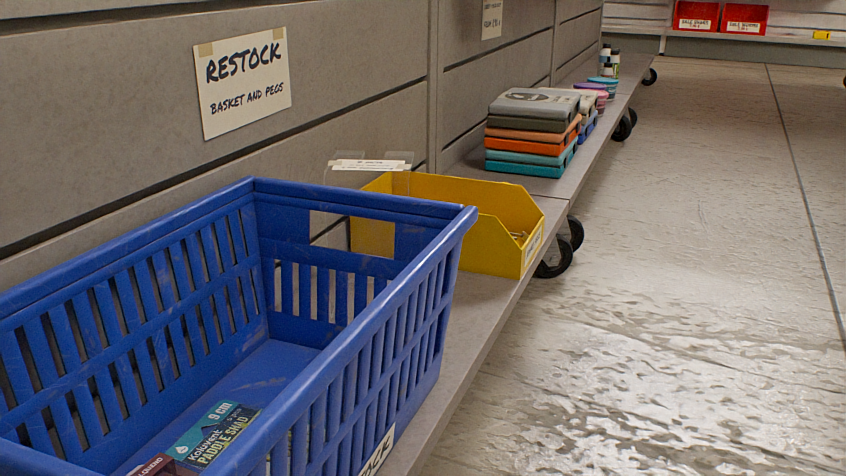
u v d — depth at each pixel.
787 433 0.779
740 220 1.430
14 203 0.448
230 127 0.654
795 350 0.949
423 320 0.558
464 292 0.821
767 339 0.977
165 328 0.610
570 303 1.076
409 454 0.552
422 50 1.088
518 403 0.832
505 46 1.605
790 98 2.759
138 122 0.543
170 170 0.586
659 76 3.223
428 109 1.144
